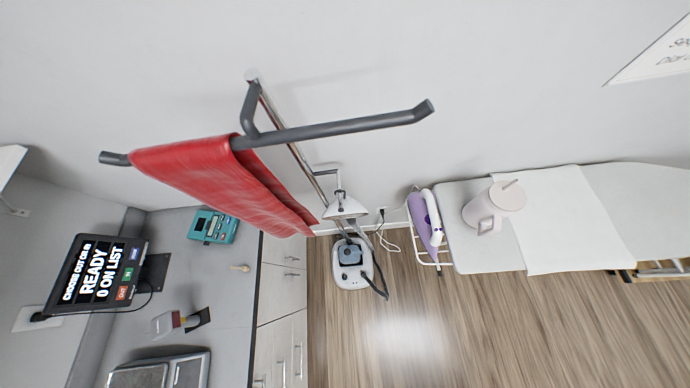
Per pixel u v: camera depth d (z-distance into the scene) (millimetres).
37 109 478
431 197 792
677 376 1216
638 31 414
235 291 854
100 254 763
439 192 924
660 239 748
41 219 730
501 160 850
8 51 368
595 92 551
